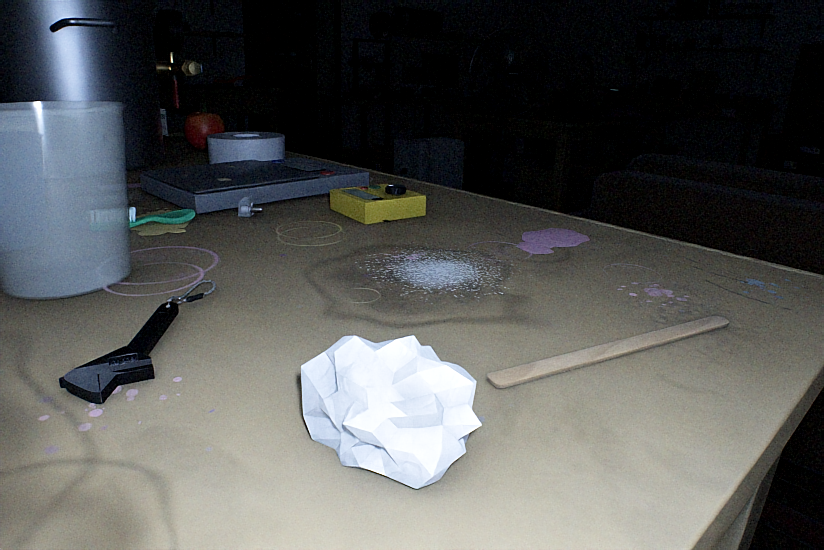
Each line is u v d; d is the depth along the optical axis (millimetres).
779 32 4830
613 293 324
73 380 206
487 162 5886
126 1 608
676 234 1360
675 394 221
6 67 568
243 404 207
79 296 298
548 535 151
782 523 1226
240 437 188
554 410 209
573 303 308
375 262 365
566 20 6367
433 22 5016
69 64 581
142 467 172
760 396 220
